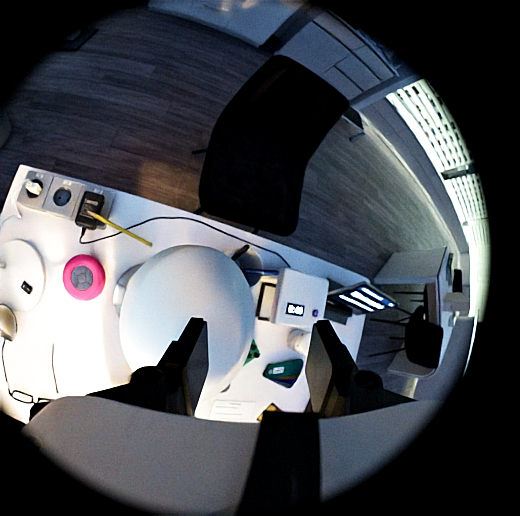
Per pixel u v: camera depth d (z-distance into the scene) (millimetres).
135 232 481
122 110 1185
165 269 195
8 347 333
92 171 1110
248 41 1645
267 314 579
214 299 181
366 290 535
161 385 66
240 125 926
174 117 1320
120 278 451
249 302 215
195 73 1404
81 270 383
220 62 1504
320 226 1730
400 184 2571
